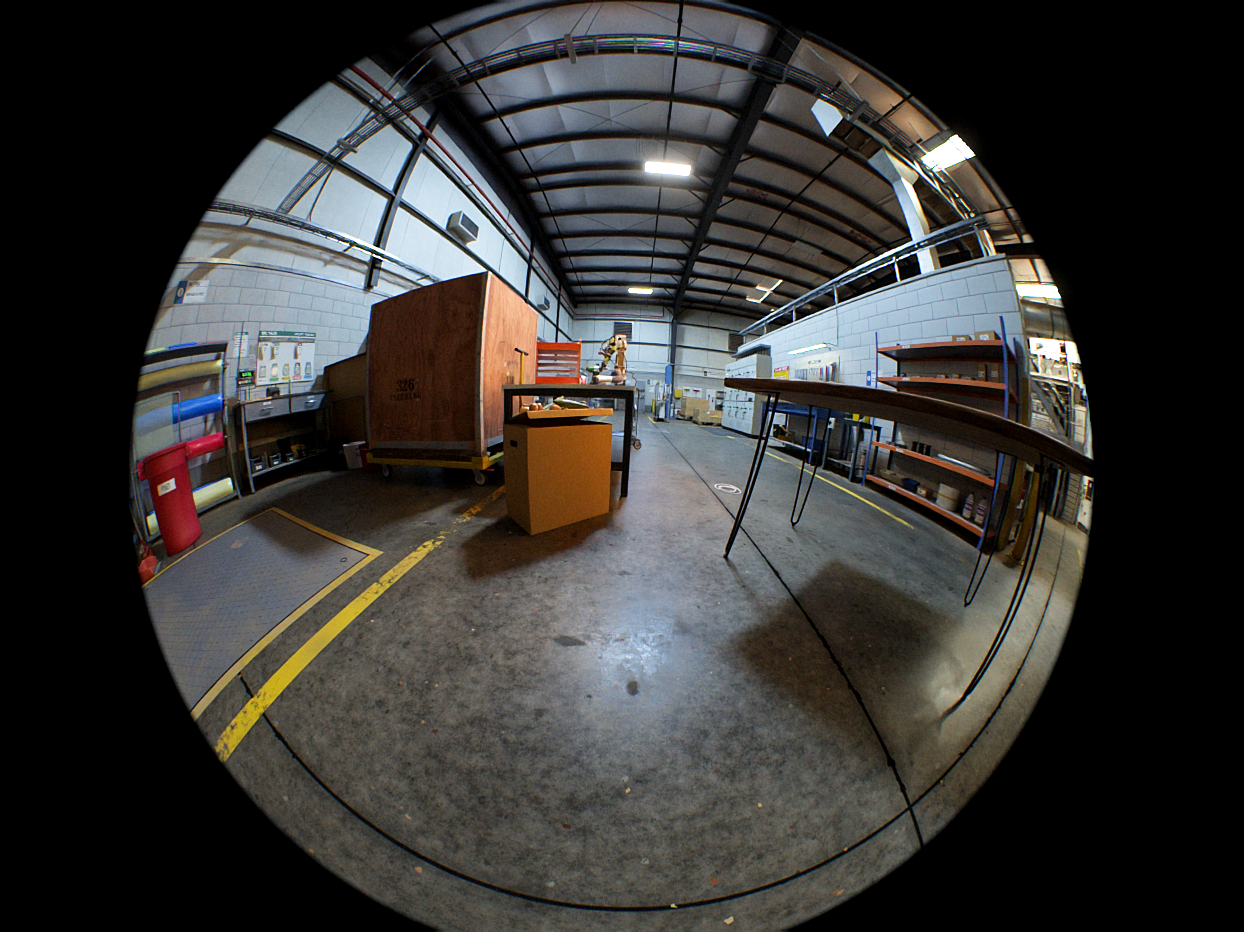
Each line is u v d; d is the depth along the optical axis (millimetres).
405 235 2877
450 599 783
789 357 4864
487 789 254
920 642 428
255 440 1323
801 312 13040
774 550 1190
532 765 330
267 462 1451
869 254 5562
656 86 1703
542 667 591
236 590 318
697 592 919
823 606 762
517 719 433
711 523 1503
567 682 554
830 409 1161
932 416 383
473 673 531
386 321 1530
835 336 3248
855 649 532
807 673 510
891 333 2017
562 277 12432
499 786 268
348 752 187
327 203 1030
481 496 1739
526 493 1244
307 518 1054
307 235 1063
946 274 798
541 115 2649
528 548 1169
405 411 1720
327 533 971
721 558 1142
